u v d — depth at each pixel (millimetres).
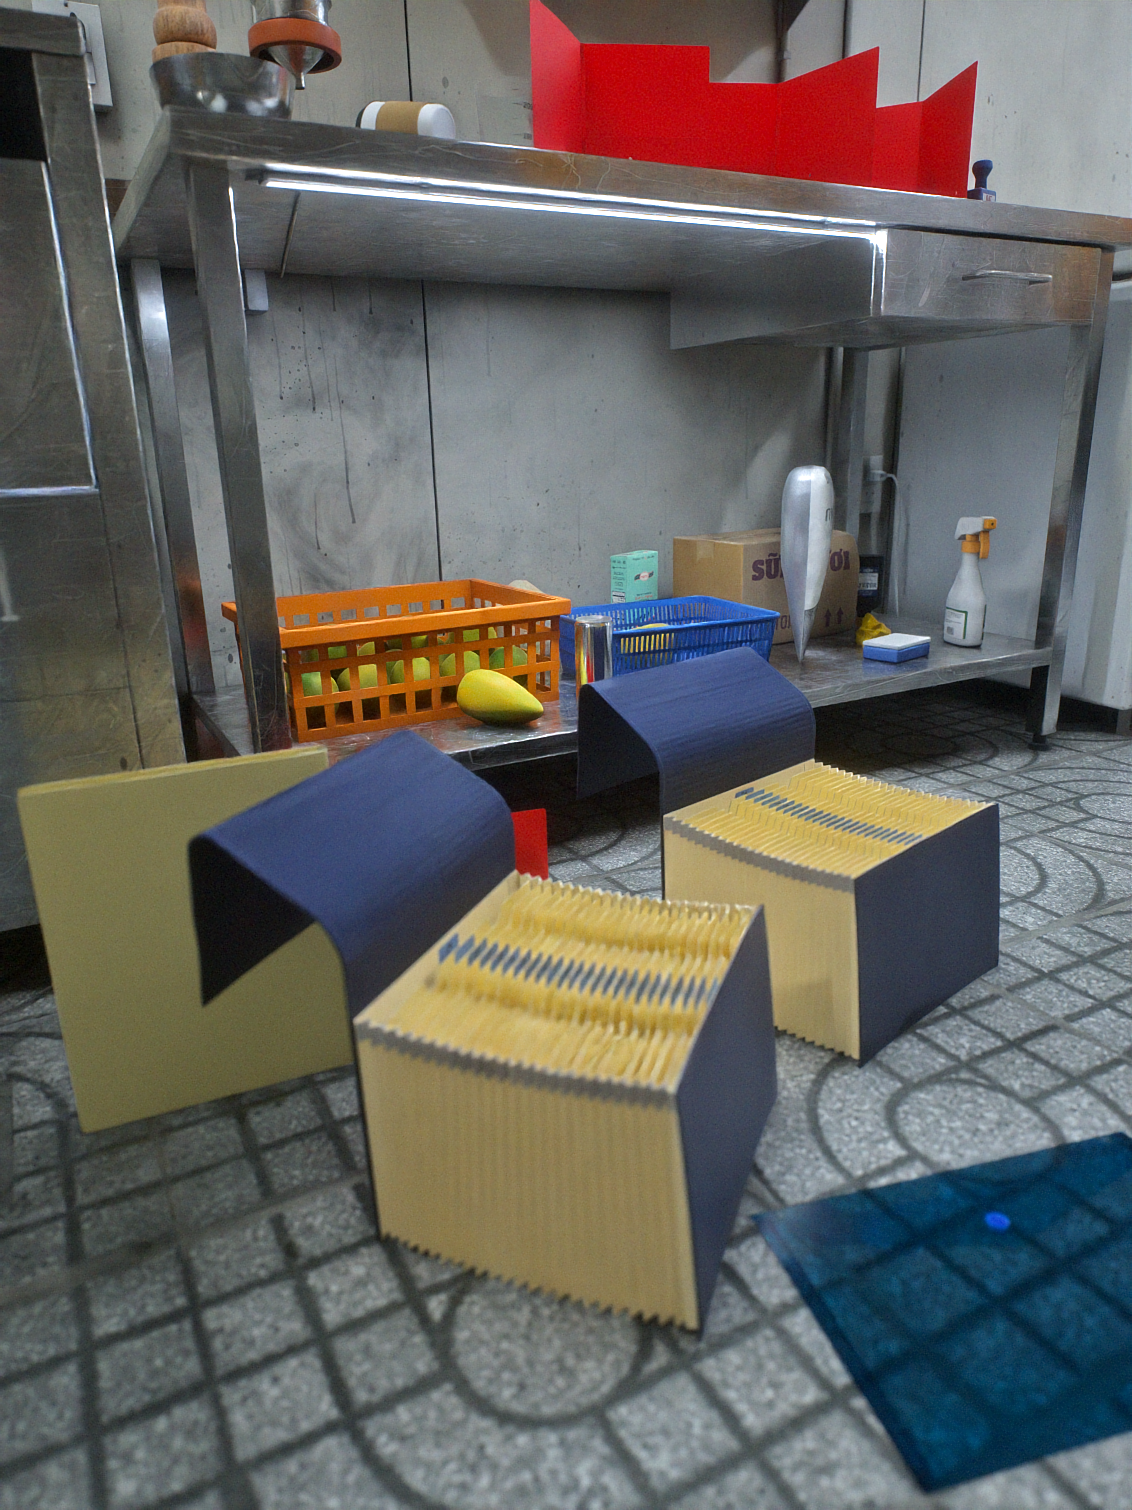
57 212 899
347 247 1374
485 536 1848
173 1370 632
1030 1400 595
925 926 969
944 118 1472
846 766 1750
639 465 1962
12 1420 602
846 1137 824
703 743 1066
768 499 2128
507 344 1777
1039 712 1785
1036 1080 889
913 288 1375
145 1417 601
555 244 1396
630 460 1950
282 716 1134
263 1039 901
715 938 799
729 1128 724
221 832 686
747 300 1594
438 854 789
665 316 1909
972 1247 708
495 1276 696
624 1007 701
